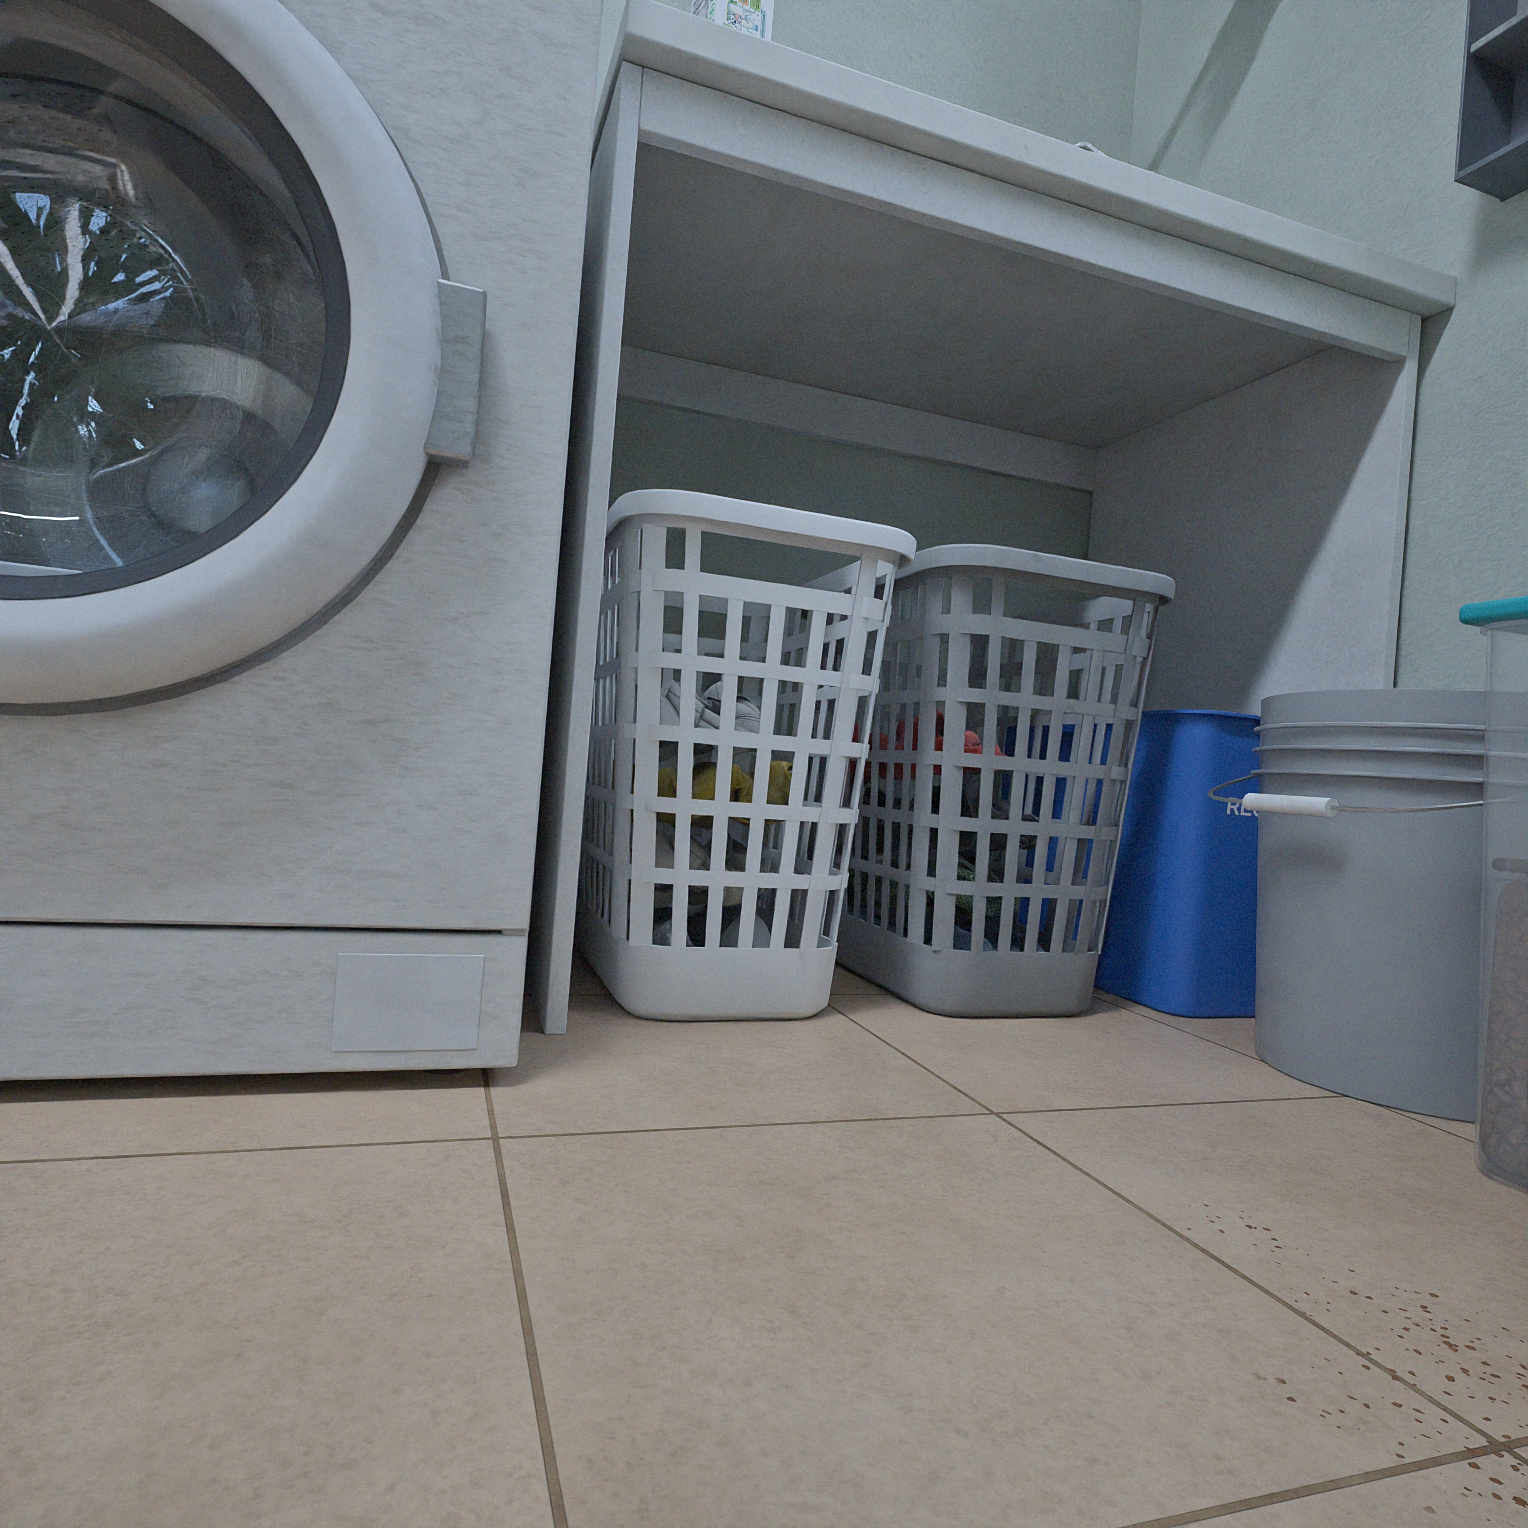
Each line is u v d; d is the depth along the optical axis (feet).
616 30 4.807
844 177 3.075
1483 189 3.632
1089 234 3.382
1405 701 2.741
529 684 2.342
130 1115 2.020
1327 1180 2.185
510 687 2.327
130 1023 2.088
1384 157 4.195
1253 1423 1.301
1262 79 4.885
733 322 4.469
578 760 2.840
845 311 4.277
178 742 2.100
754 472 5.095
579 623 2.833
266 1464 1.090
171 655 1.975
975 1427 1.249
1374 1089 2.790
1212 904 3.701
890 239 3.678
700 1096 2.410
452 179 2.258
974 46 5.467
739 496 5.071
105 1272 1.442
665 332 4.629
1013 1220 1.856
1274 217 3.526
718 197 3.495
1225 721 3.664
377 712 2.231
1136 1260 1.735
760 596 3.031
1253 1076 2.984
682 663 2.970
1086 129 5.724
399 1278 1.488
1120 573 3.400
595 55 2.359
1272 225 3.524
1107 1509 1.123
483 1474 1.101
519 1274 1.526
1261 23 4.920
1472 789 2.661
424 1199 1.752
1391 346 3.863
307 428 2.091
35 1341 1.271
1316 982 2.924
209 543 2.015
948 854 3.380
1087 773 3.484
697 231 3.729
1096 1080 2.812
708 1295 1.509
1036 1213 1.895
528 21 2.306
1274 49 4.826
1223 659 4.683
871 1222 1.801
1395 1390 1.402
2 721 1.995
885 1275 1.613
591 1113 2.237
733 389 4.979
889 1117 2.368
